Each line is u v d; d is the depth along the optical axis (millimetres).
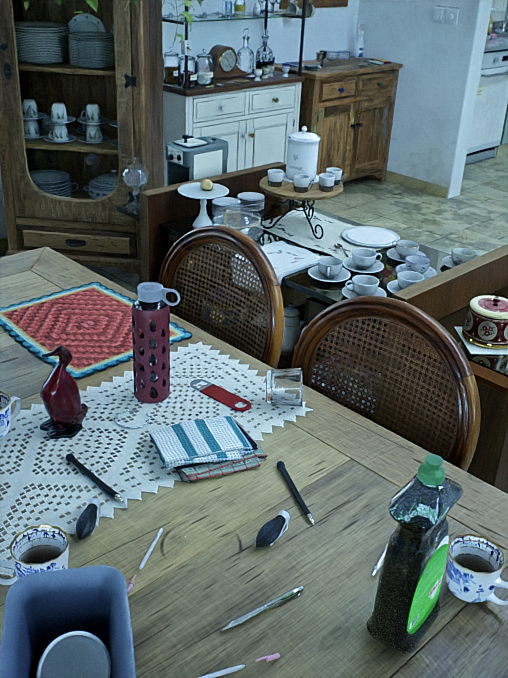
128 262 3836
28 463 1304
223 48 4488
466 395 1426
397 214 5037
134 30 3346
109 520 1192
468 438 1428
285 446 1383
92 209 3735
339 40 5454
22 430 1390
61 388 1339
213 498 1249
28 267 2040
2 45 3391
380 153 5536
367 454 1373
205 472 1288
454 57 5060
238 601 1061
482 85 5896
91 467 1302
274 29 4990
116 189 3677
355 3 5433
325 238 3122
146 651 981
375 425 1455
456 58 5052
